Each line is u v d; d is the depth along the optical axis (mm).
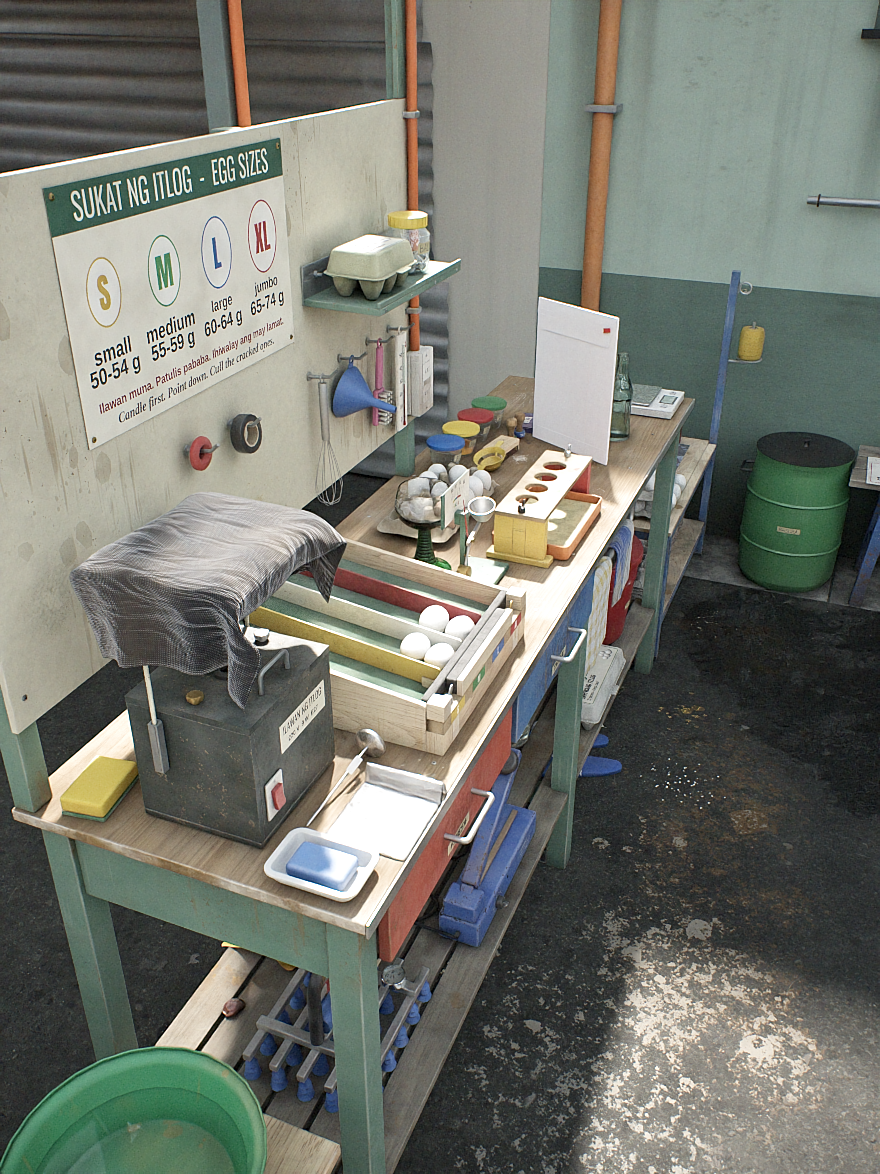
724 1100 1894
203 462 1467
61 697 1326
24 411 1176
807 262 3325
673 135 3307
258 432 1571
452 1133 1838
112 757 1435
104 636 1195
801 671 3087
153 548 1182
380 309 1646
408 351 2107
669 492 2784
